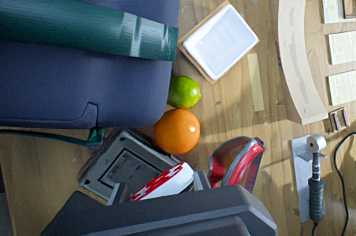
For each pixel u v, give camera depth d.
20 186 0.457
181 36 0.541
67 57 0.180
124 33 0.172
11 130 0.211
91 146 0.194
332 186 0.661
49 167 0.470
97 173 0.433
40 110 0.177
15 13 0.139
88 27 0.156
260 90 0.597
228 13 0.531
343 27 0.667
